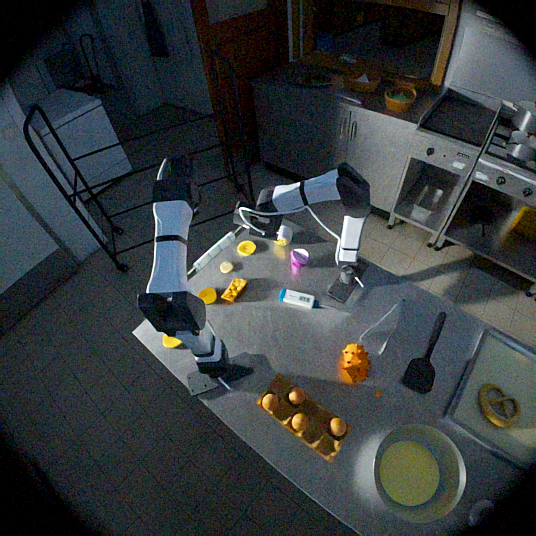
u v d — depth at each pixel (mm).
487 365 818
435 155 1697
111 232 2590
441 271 2105
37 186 1833
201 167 3122
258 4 3602
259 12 2176
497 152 1574
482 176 1587
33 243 1923
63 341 1937
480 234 2043
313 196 744
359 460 704
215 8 2765
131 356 1851
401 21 5127
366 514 627
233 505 1328
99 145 2706
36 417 1608
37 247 1960
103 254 2428
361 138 2045
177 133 3652
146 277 2245
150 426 1580
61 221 2092
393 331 916
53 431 1559
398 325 927
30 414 1618
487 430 708
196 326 545
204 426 1573
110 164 2897
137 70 3705
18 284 1946
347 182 678
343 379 836
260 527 1261
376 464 659
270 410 763
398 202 2221
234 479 1403
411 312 952
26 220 1814
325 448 726
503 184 1532
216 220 2590
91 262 2381
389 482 642
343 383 829
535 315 1822
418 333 905
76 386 1735
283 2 2219
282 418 774
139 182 3039
